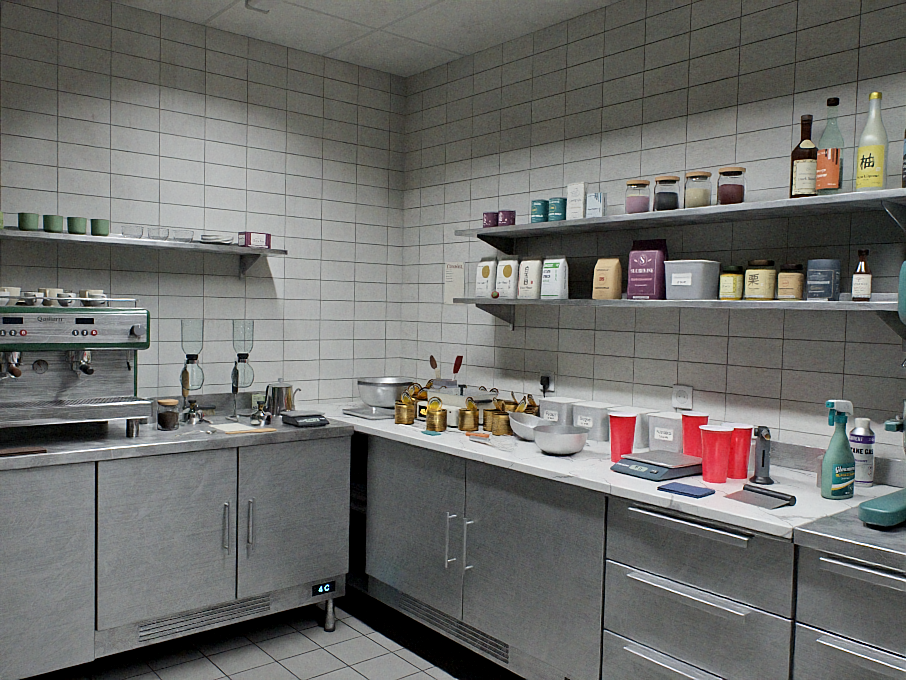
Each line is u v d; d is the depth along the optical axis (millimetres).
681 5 2859
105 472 2625
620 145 3079
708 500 2076
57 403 2683
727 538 1952
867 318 2371
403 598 3109
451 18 3298
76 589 2589
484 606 2700
